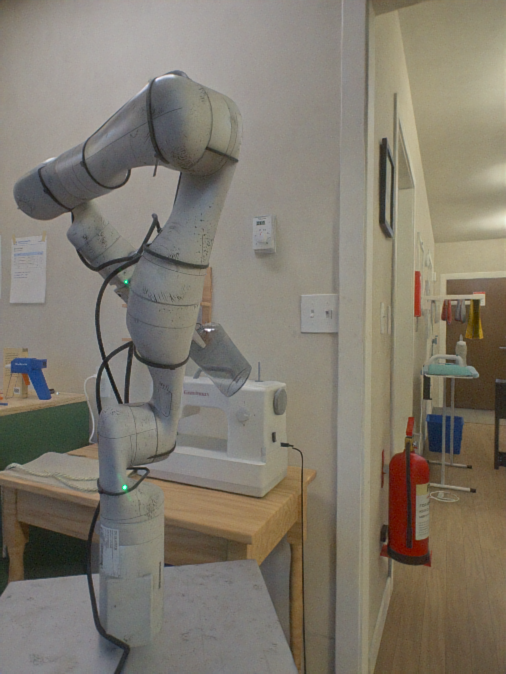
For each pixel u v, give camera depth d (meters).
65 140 1.695
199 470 1.082
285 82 1.302
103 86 1.610
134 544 0.586
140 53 1.536
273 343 1.323
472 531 2.459
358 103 1.196
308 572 1.279
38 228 1.763
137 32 1.541
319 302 1.255
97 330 0.701
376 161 1.424
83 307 1.659
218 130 0.447
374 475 1.466
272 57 1.320
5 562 1.321
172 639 0.601
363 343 1.205
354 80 1.200
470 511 2.739
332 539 1.248
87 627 0.624
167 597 0.697
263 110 1.334
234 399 1.061
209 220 0.511
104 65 1.608
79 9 1.660
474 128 2.985
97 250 0.684
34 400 1.469
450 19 1.957
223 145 0.461
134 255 0.666
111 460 0.576
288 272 1.301
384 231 1.617
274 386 1.080
